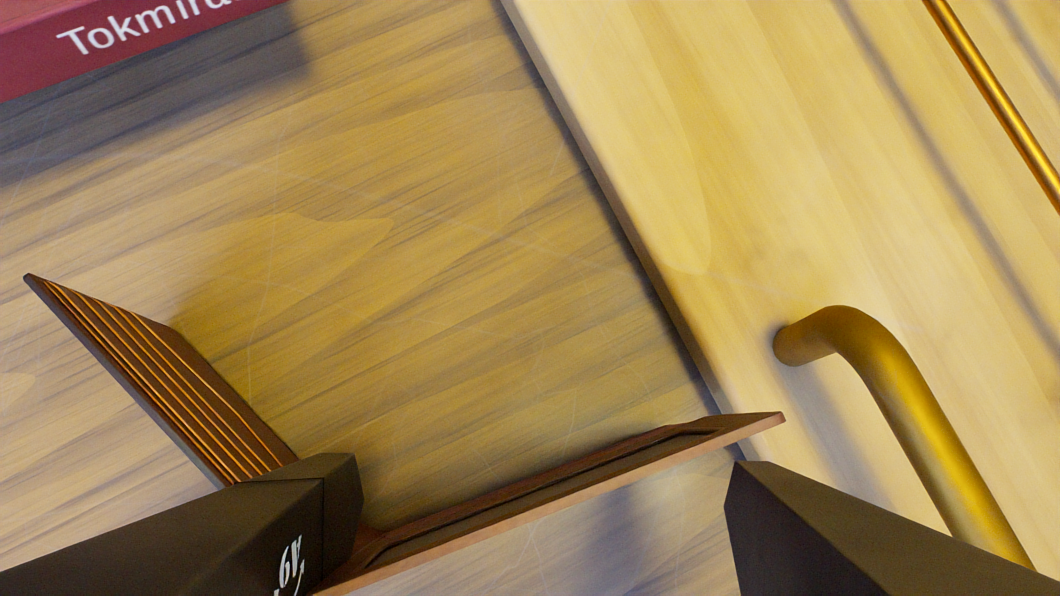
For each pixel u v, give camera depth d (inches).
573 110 7.56
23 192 8.06
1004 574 2.78
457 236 8.05
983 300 7.20
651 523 7.55
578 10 7.68
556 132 8.28
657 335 7.89
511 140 8.25
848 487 6.87
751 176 7.39
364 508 7.53
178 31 6.36
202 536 3.05
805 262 7.24
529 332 7.88
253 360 7.78
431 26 8.48
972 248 7.29
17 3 5.67
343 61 8.39
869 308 7.17
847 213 7.34
